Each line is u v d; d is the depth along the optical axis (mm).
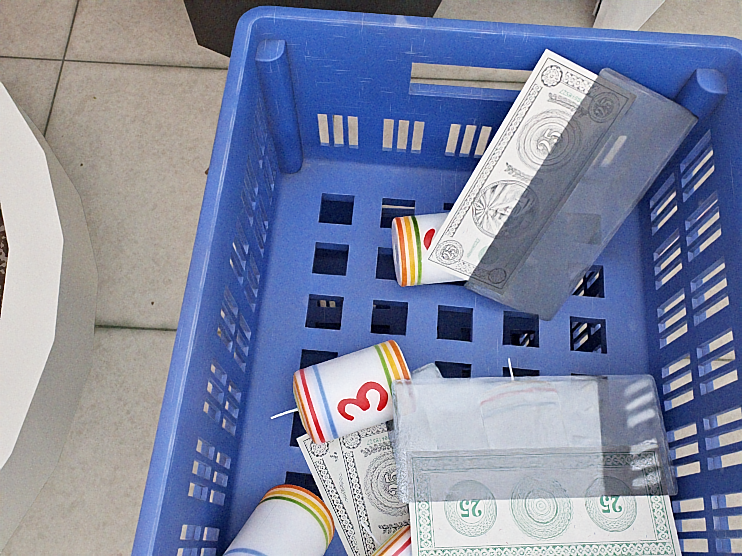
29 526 784
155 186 943
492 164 441
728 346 382
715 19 1047
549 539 402
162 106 991
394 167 550
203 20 977
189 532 385
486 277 483
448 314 685
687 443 422
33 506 792
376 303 519
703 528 784
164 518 311
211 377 375
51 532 782
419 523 400
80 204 925
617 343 498
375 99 471
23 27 1041
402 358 443
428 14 1024
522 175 446
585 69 414
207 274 349
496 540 400
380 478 463
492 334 501
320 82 460
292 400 483
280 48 422
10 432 714
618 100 424
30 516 788
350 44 422
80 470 806
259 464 467
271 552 382
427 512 403
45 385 749
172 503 322
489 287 487
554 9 1055
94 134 974
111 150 964
